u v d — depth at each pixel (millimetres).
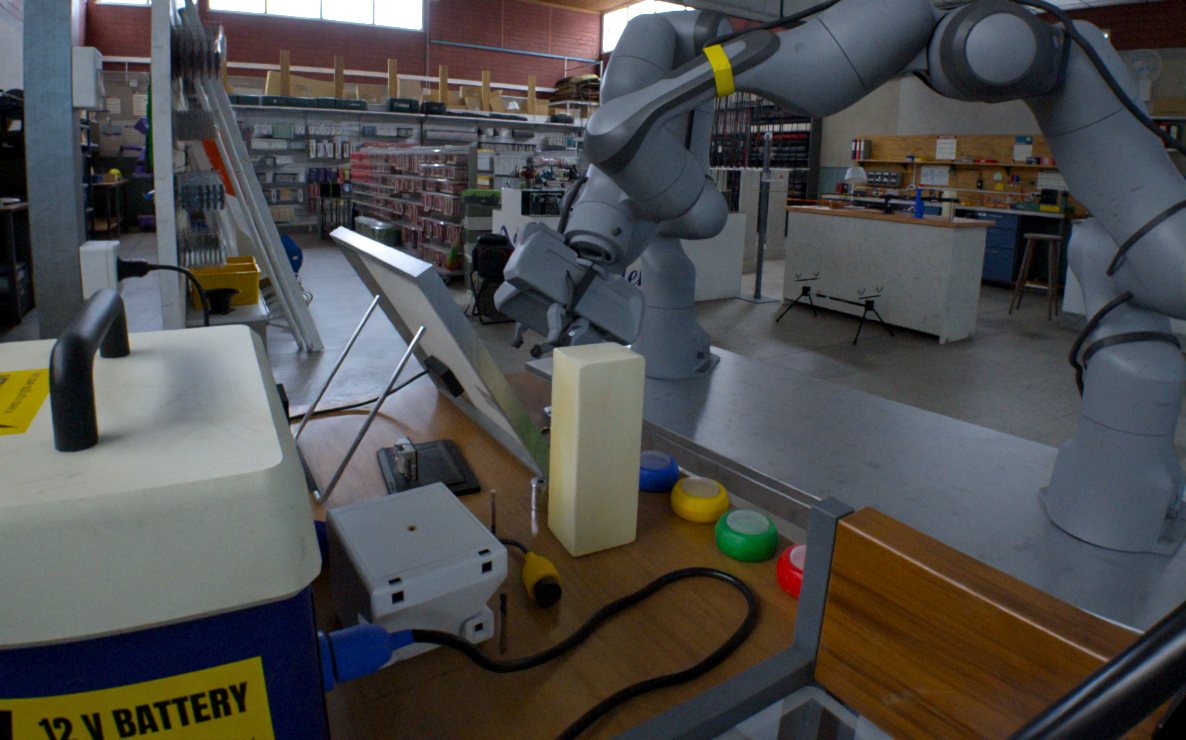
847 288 5243
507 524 716
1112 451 672
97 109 805
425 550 490
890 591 425
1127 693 58
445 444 889
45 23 733
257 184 3676
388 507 550
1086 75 614
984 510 769
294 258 6057
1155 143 611
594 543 664
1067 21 592
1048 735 62
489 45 13629
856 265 5158
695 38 1118
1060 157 672
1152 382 642
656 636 542
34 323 4280
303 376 3517
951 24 626
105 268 809
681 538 697
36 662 244
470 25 13354
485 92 11964
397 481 779
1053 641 327
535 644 528
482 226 5986
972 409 3253
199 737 287
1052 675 326
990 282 7096
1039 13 6898
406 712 447
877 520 461
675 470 809
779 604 585
